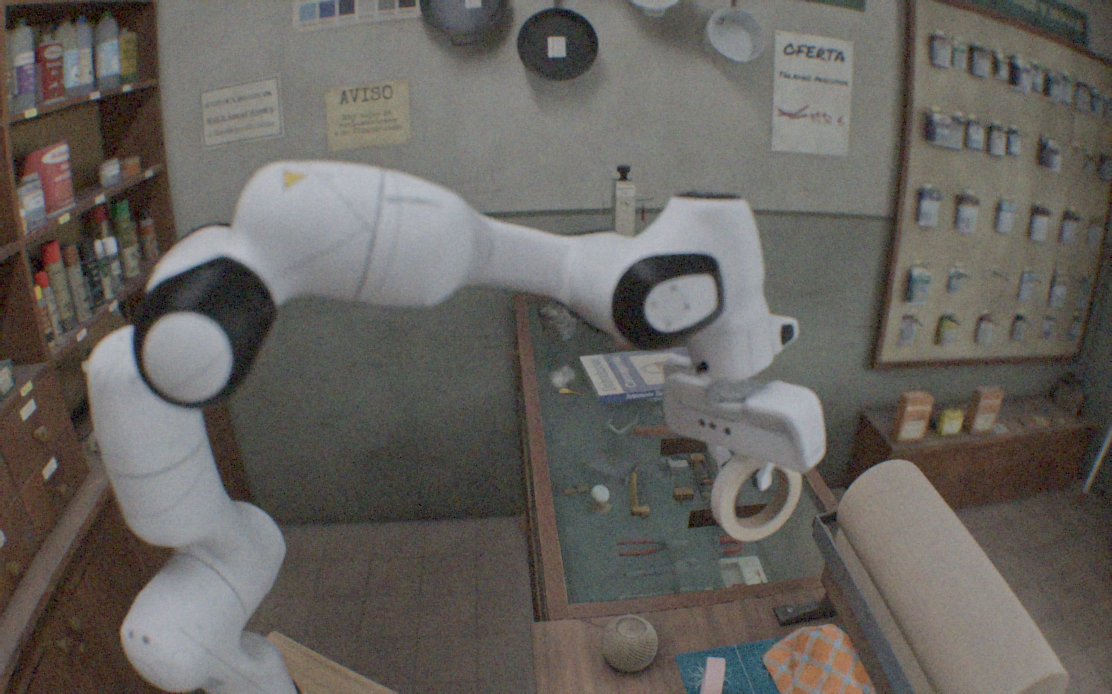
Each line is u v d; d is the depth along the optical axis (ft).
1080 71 6.352
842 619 2.803
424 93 6.359
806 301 7.862
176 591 1.892
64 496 4.240
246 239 1.524
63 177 4.388
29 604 3.389
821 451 2.193
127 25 5.352
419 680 6.544
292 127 6.346
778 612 3.379
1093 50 6.266
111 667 4.375
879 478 2.699
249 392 7.734
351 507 8.659
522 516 7.489
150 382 1.409
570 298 2.269
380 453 8.305
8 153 3.415
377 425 8.118
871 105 6.732
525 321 6.822
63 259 4.647
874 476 2.724
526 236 2.160
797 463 2.178
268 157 6.461
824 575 3.015
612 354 5.977
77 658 3.868
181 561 2.007
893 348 8.173
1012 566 7.485
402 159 6.667
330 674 3.126
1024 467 8.473
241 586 2.089
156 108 5.895
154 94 5.814
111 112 5.800
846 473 9.197
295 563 8.042
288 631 7.028
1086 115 6.673
